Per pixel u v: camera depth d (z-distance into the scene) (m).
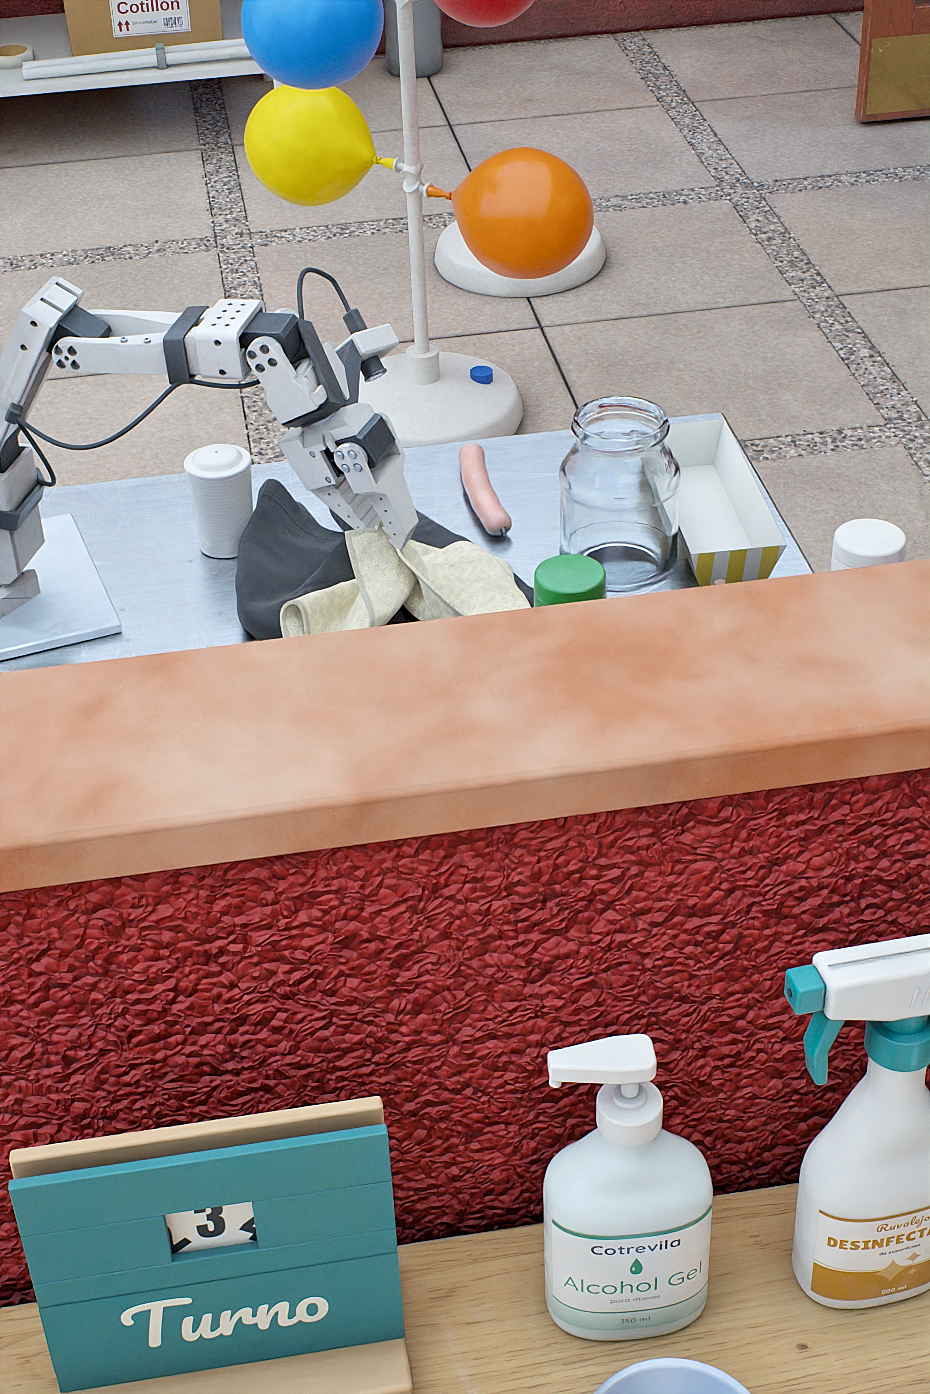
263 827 0.885
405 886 0.930
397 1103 1.014
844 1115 0.963
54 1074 0.963
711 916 0.973
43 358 1.311
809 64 4.825
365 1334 0.987
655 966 0.987
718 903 0.969
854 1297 1.003
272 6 2.782
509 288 3.823
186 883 0.907
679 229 4.067
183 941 0.927
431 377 3.384
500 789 0.895
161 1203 0.907
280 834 0.889
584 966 0.979
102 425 3.481
